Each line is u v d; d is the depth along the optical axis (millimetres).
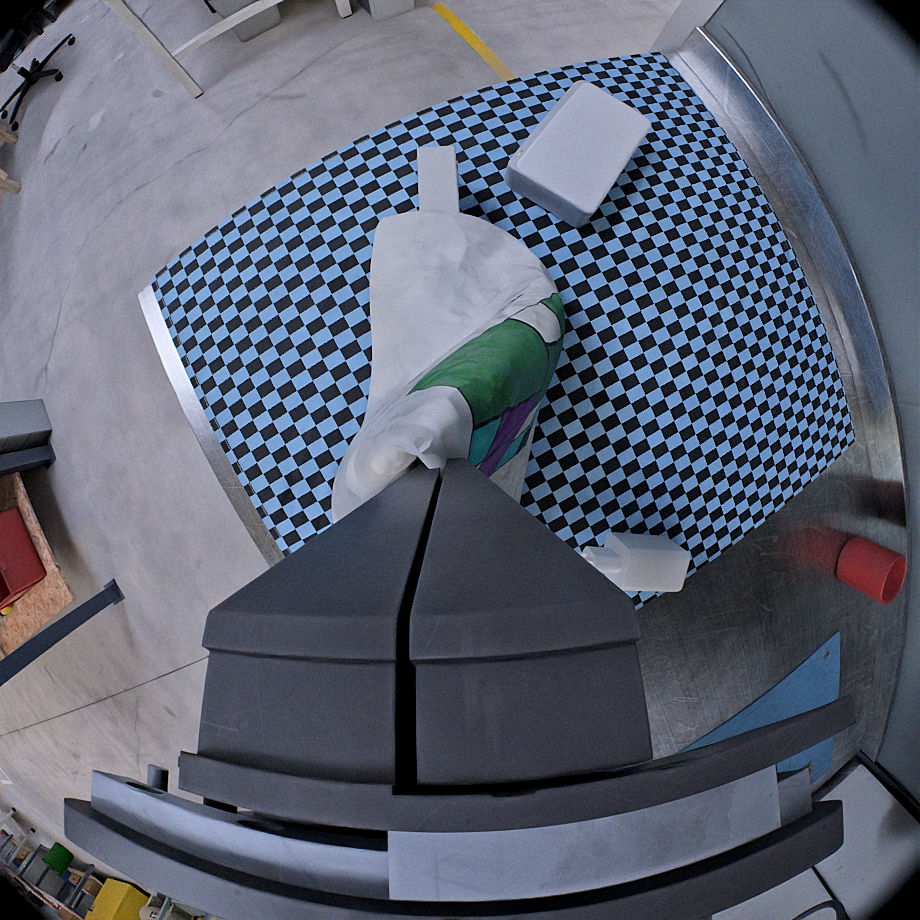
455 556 63
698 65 300
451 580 55
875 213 233
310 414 363
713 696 424
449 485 103
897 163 168
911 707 345
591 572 53
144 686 1368
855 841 315
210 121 1065
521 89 322
